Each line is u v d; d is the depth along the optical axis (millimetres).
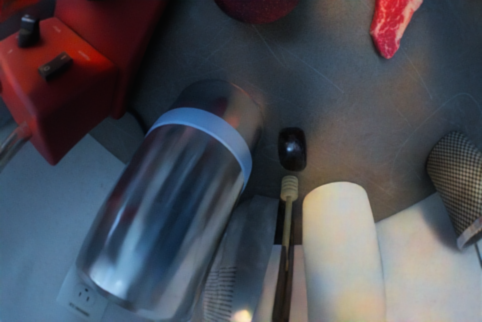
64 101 80
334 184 206
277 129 177
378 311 93
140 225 64
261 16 87
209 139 107
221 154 108
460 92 94
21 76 50
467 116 104
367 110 143
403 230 205
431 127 131
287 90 150
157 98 177
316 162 195
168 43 136
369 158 176
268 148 195
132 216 65
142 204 70
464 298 57
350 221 164
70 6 80
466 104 97
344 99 143
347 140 169
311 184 219
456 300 67
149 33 113
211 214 89
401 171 177
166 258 63
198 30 126
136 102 185
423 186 183
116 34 105
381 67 115
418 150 153
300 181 219
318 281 136
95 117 135
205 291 207
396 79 117
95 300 135
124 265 52
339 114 153
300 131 166
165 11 116
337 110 151
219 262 221
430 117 125
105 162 253
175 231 71
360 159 180
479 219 60
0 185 86
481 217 58
